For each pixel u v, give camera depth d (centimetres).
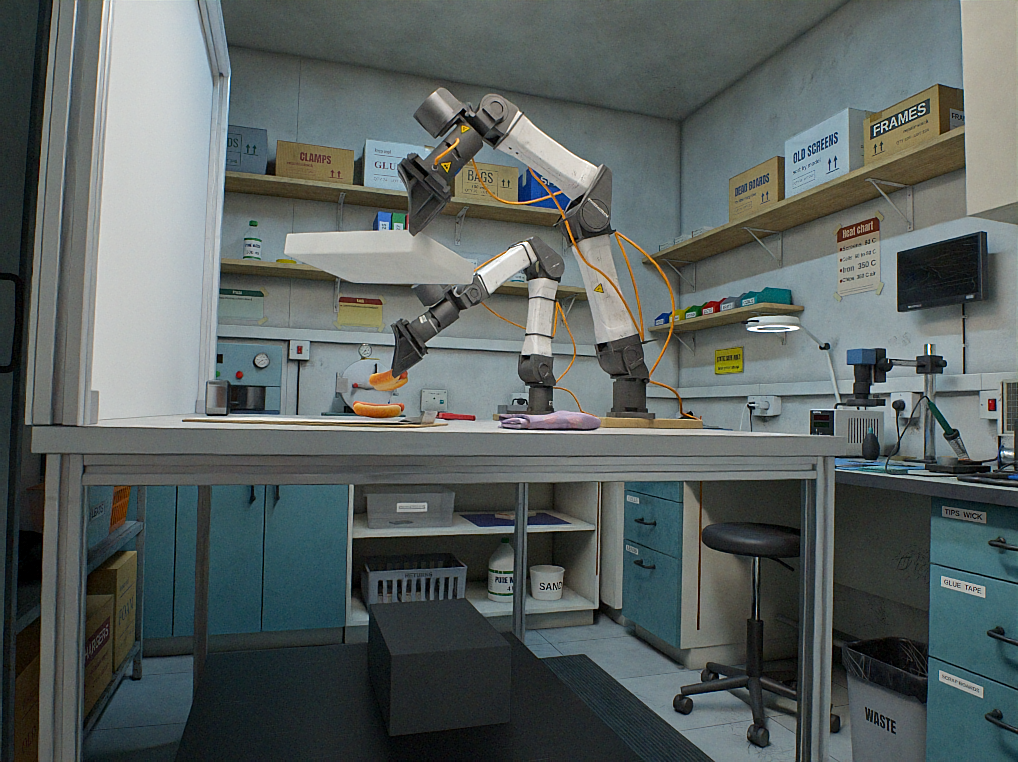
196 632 179.1
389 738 138.8
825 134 236.2
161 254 123.1
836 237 258.7
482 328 329.9
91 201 64.8
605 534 299.9
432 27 281.8
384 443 72.7
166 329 131.4
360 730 141.9
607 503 299.2
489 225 332.6
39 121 117.0
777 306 270.0
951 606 139.5
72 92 65.0
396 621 163.0
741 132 317.0
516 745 137.2
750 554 194.8
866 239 244.3
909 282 216.1
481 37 288.8
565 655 253.9
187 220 151.8
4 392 105.7
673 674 236.8
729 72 312.6
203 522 181.2
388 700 141.6
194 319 170.0
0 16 96.7
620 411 126.2
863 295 245.4
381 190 294.7
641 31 280.9
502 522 293.1
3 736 111.3
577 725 146.8
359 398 270.3
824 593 92.1
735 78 318.0
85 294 64.3
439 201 117.1
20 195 108.7
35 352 62.8
